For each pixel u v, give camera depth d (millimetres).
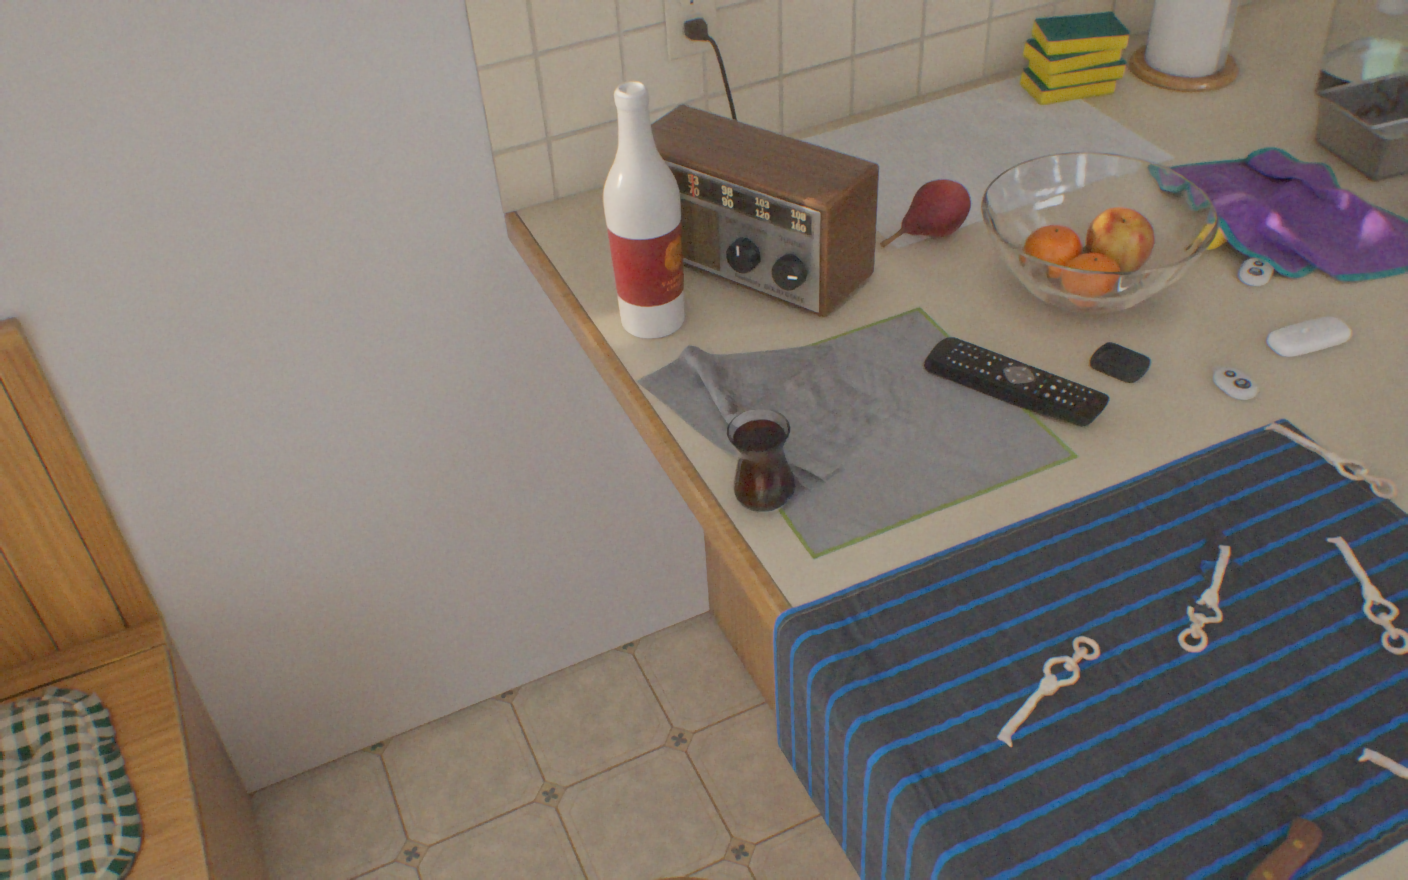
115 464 1640
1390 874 908
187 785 1577
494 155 1603
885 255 1537
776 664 1150
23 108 1347
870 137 1755
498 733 2157
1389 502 1182
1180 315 1414
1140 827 948
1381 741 990
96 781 1560
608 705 2187
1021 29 1845
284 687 1992
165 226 1487
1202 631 1071
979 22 1806
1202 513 1185
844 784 1076
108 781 1571
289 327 1631
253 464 1729
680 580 2249
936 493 1223
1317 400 1295
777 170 1405
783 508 1219
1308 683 1036
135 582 1737
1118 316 1419
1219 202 1510
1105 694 1039
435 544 1952
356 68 1474
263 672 1956
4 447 1542
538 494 1982
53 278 1467
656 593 2242
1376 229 1498
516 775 2093
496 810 2046
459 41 1507
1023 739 1011
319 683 2019
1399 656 1050
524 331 1789
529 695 2213
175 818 1543
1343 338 1352
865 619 1110
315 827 2042
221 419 1667
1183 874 918
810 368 1360
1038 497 1213
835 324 1438
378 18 1452
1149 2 1919
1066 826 952
